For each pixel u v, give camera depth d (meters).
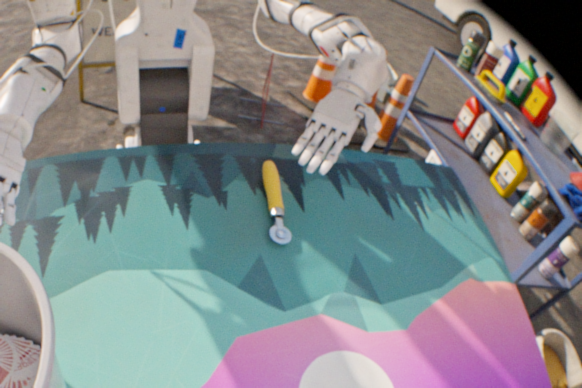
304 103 1.995
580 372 1.061
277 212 0.689
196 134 1.850
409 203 0.760
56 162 0.747
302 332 0.639
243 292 0.657
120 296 0.645
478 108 1.181
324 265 0.685
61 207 0.704
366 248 0.705
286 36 2.405
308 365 0.621
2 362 0.490
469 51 0.932
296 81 2.119
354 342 0.638
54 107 1.927
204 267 0.669
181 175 0.740
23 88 0.470
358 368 0.624
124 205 0.709
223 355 0.620
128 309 0.638
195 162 0.755
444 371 0.631
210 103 1.961
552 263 1.048
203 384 0.604
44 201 0.709
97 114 1.897
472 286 0.698
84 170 0.739
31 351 0.519
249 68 2.140
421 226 0.739
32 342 0.528
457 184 0.806
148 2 0.537
